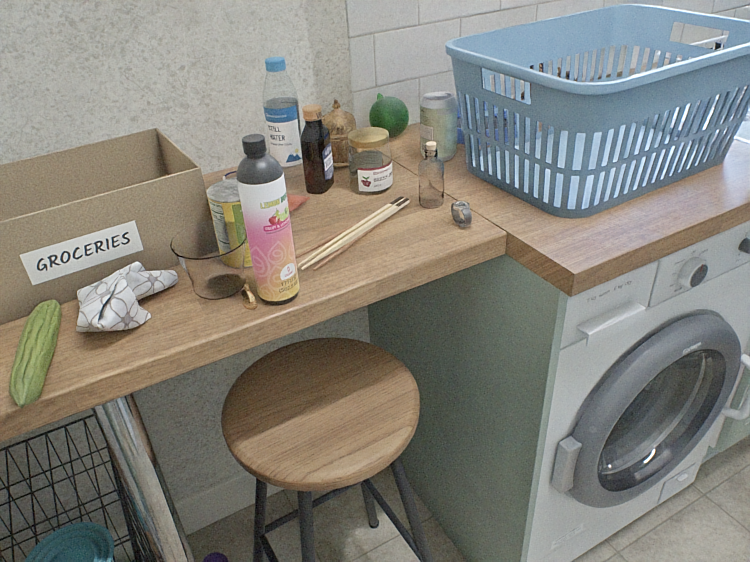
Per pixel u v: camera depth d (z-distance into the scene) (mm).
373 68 1179
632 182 922
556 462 1104
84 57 939
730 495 1541
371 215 922
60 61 926
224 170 1125
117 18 936
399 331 1353
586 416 1062
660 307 1041
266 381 1016
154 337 724
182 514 1485
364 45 1148
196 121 1069
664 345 1046
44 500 1286
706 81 875
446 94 1065
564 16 1089
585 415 1064
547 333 880
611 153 850
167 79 1013
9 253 727
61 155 892
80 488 1318
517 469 1083
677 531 1467
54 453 1244
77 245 766
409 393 975
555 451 1100
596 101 779
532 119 864
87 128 988
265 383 1012
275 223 700
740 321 1230
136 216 792
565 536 1308
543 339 893
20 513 1272
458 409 1216
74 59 933
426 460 1455
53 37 907
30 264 745
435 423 1339
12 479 1225
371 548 1472
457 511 1386
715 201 930
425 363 1285
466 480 1289
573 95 783
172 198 808
